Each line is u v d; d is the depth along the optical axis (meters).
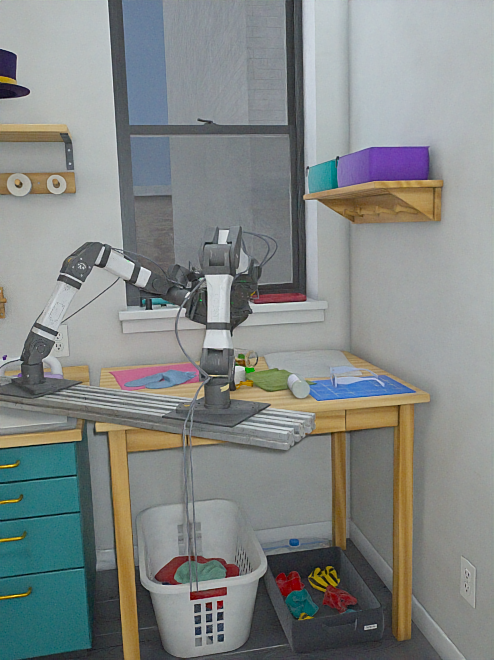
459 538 1.757
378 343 2.228
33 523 1.779
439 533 1.870
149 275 1.980
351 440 2.559
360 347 2.399
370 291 2.269
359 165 1.789
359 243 2.343
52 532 1.794
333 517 2.529
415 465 1.999
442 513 1.844
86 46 2.150
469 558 1.711
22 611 1.811
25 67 2.121
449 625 1.845
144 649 1.971
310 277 2.530
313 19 2.299
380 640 1.980
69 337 2.286
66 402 1.697
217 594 2.027
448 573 1.831
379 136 2.111
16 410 1.916
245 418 1.487
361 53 2.215
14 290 2.223
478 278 1.583
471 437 1.662
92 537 2.239
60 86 2.152
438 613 1.908
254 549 2.051
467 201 1.611
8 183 2.111
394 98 1.983
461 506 1.735
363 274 2.324
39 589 1.812
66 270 1.845
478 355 1.605
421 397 1.813
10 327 2.240
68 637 1.852
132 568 1.757
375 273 2.215
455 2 1.608
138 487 2.425
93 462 2.375
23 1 2.090
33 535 1.784
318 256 2.429
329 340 2.491
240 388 1.947
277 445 1.402
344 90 2.351
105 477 2.393
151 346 2.352
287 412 1.548
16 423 1.783
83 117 2.182
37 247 2.217
